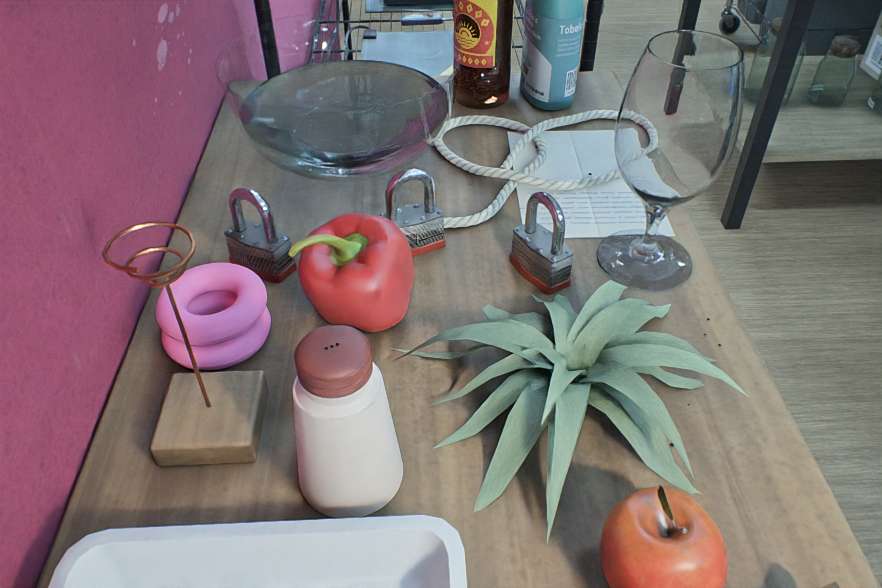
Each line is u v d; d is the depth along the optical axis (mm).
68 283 435
